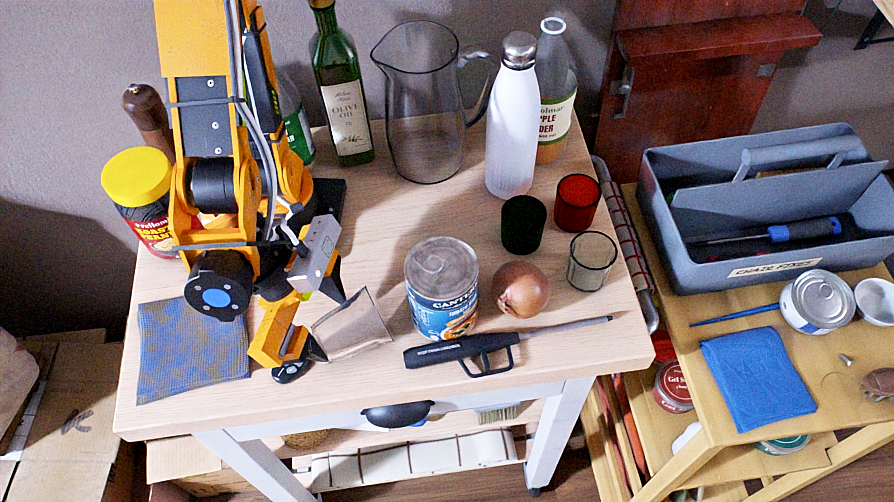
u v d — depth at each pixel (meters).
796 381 0.861
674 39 0.976
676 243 0.888
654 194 0.941
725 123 1.187
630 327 0.827
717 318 0.913
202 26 0.594
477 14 0.971
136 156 0.800
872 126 1.336
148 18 0.901
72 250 1.313
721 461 1.105
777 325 0.911
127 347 0.828
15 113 1.006
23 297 1.429
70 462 1.297
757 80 1.115
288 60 0.993
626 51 0.967
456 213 0.930
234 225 0.660
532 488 1.494
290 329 0.718
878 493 1.544
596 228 0.910
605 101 1.106
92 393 1.378
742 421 0.832
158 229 0.822
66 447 1.311
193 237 0.625
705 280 0.895
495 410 1.169
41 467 1.285
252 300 0.861
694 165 1.005
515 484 1.575
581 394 0.961
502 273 0.797
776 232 0.962
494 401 0.931
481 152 0.990
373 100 1.086
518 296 0.781
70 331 1.458
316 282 0.659
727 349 0.874
